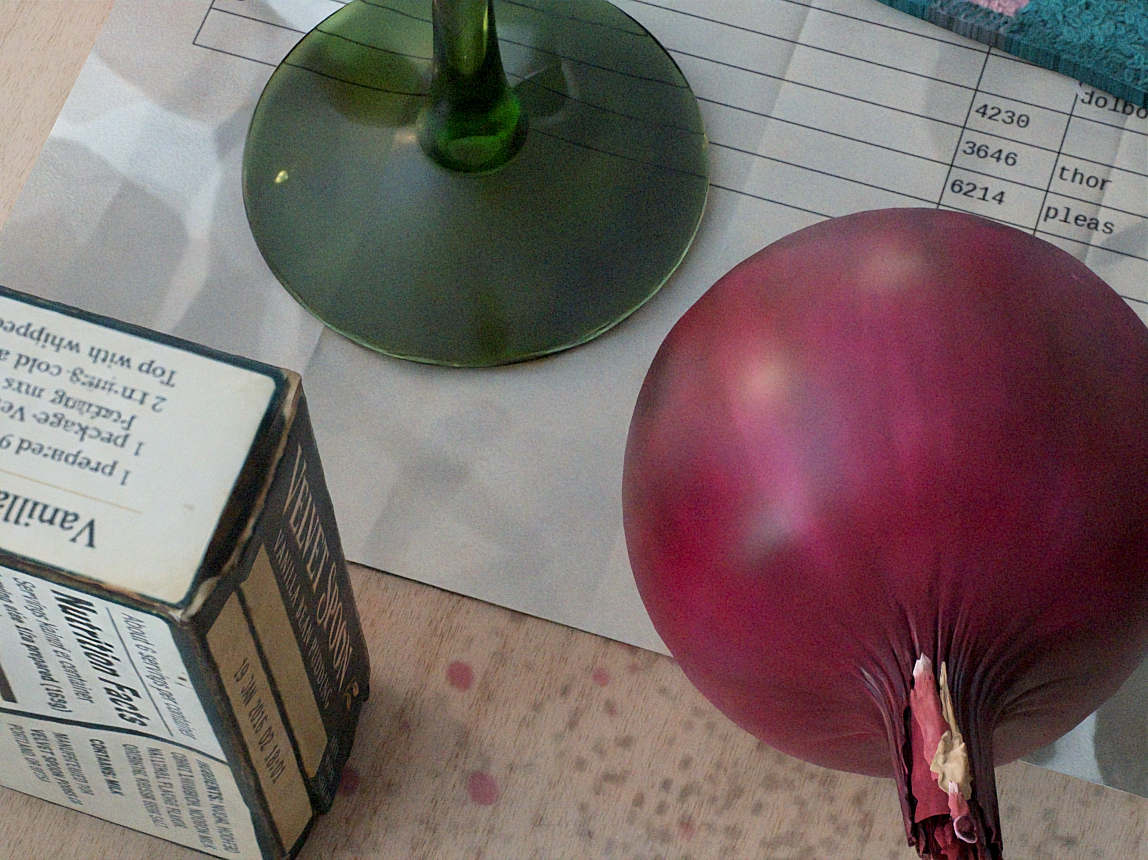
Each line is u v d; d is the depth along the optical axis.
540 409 0.444
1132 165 0.462
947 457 0.358
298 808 0.400
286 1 0.479
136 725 0.376
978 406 0.360
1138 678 0.422
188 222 0.459
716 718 0.421
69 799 0.407
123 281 0.455
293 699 0.377
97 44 0.475
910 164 0.463
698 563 0.372
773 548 0.364
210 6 0.478
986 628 0.363
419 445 0.441
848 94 0.469
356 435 0.442
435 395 0.445
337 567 0.384
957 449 0.358
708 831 0.413
